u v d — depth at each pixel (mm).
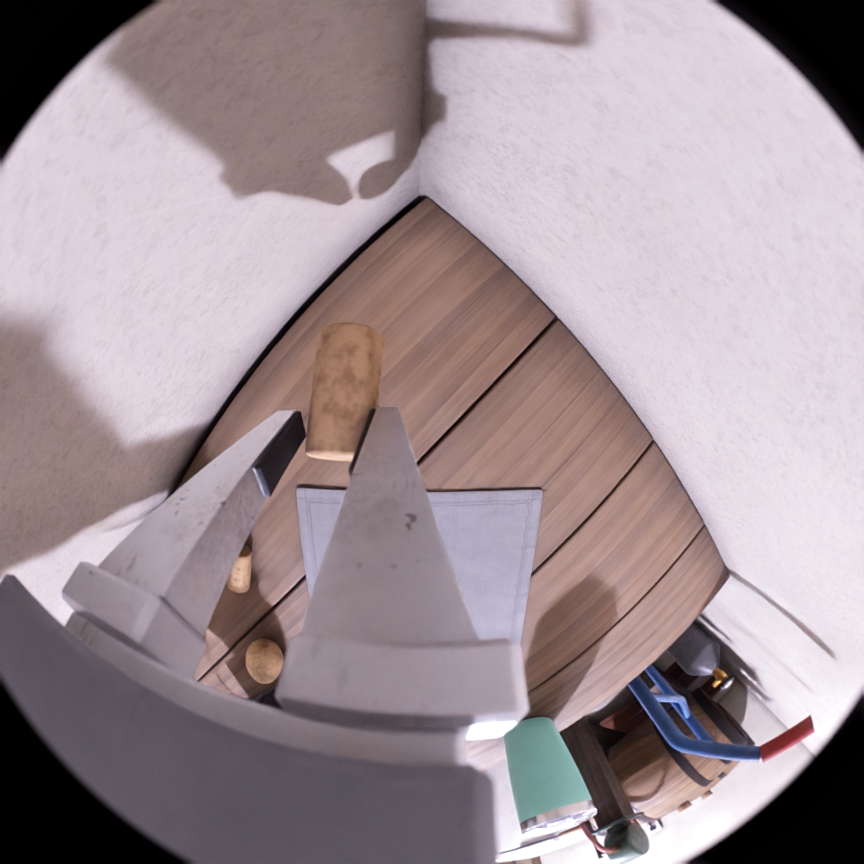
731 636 518
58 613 117
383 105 113
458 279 243
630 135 74
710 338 124
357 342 102
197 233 100
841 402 60
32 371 55
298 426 101
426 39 78
